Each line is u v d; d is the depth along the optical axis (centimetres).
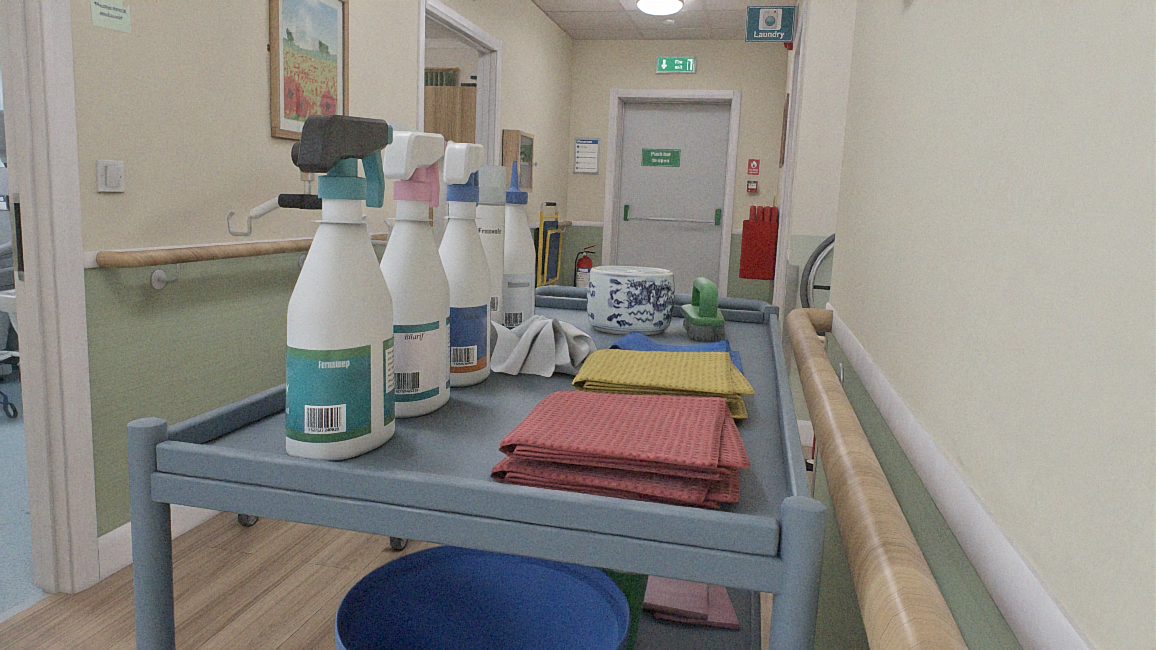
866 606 41.1
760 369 93.3
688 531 43.9
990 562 48.4
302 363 53.8
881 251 101.6
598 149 700.0
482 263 79.3
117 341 215.5
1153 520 31.0
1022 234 48.7
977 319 56.9
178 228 235.1
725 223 683.2
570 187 711.4
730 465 49.8
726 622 103.6
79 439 203.5
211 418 58.3
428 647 74.5
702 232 715.0
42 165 190.2
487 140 505.6
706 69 670.4
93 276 206.0
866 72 130.9
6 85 189.4
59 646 183.4
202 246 235.9
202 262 246.5
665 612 105.4
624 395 64.5
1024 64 50.8
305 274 54.3
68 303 197.5
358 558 233.9
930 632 35.7
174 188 232.2
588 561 45.5
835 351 144.7
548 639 75.3
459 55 718.3
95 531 210.9
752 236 532.0
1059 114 44.2
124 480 221.8
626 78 686.8
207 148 244.8
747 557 43.4
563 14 601.0
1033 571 42.4
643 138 715.6
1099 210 38.1
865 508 50.9
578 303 136.6
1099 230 37.9
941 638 35.3
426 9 393.5
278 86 274.7
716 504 49.2
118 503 220.3
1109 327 36.1
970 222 60.7
